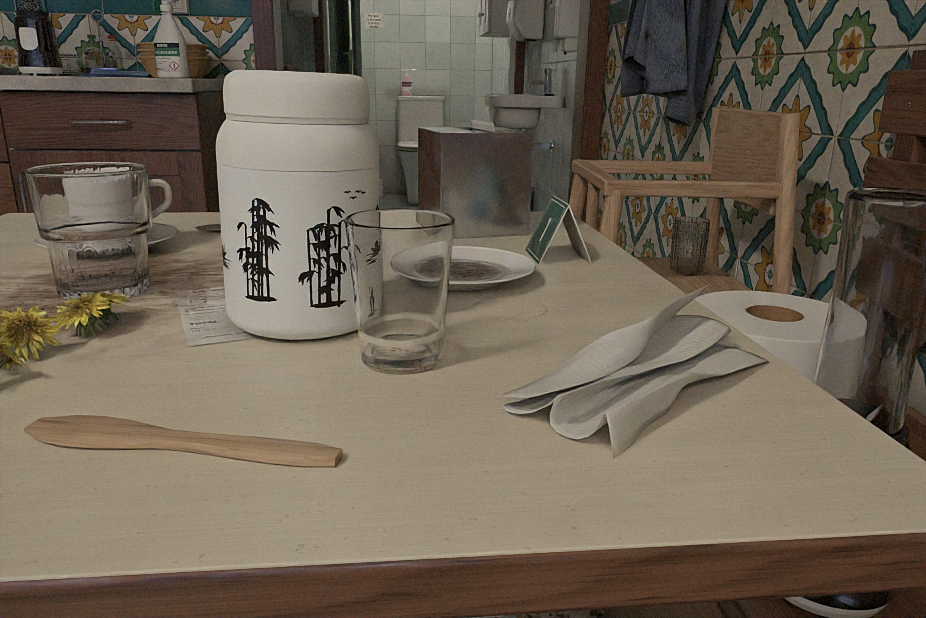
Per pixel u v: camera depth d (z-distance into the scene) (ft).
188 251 2.233
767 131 3.797
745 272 5.021
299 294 1.408
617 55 7.923
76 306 1.455
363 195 1.431
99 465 0.993
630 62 5.716
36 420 1.093
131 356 1.384
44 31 6.673
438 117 18.457
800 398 1.244
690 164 4.596
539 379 1.234
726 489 0.959
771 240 4.665
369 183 1.444
